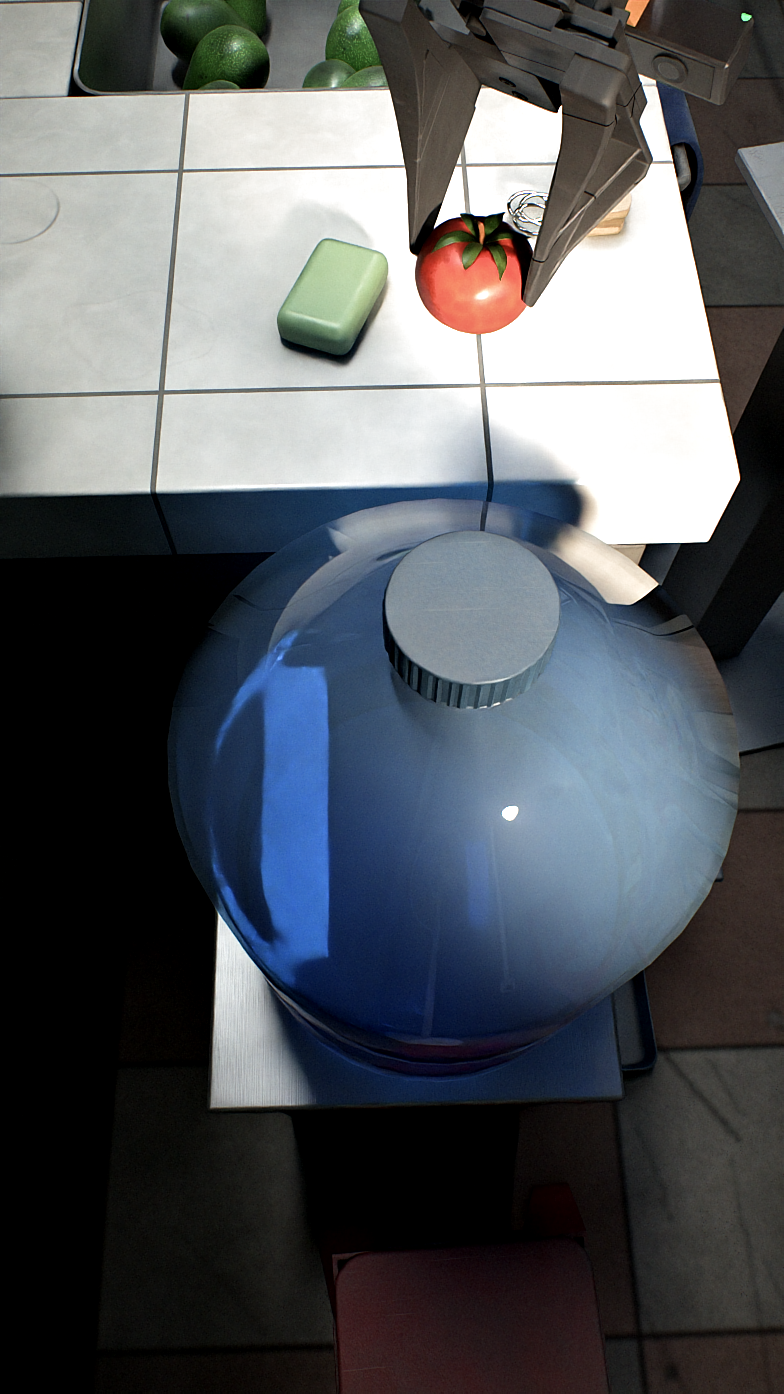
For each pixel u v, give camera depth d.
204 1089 1.208
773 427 1.018
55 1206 0.996
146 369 0.634
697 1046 1.228
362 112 0.734
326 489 0.599
